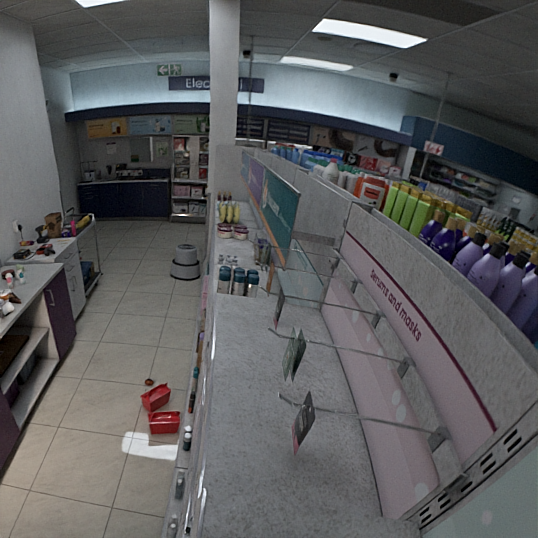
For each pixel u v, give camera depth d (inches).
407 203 26.66
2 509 86.32
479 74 47.04
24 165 102.93
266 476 24.19
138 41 102.61
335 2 40.81
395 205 29.43
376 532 16.34
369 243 23.75
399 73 81.62
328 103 133.86
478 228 15.12
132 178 218.81
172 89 160.50
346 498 22.03
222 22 58.50
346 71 105.97
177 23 78.33
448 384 14.38
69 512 83.88
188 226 221.77
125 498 84.68
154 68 150.59
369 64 84.00
